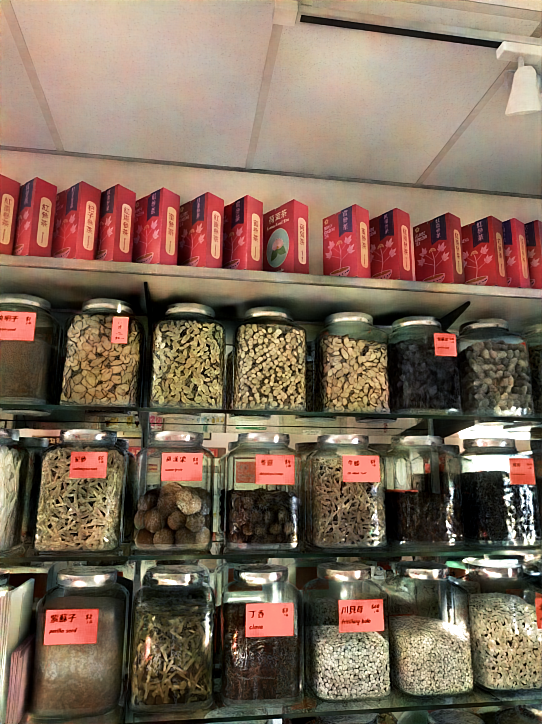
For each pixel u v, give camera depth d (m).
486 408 1.520
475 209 1.966
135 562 1.525
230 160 1.795
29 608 1.352
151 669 1.251
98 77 1.428
